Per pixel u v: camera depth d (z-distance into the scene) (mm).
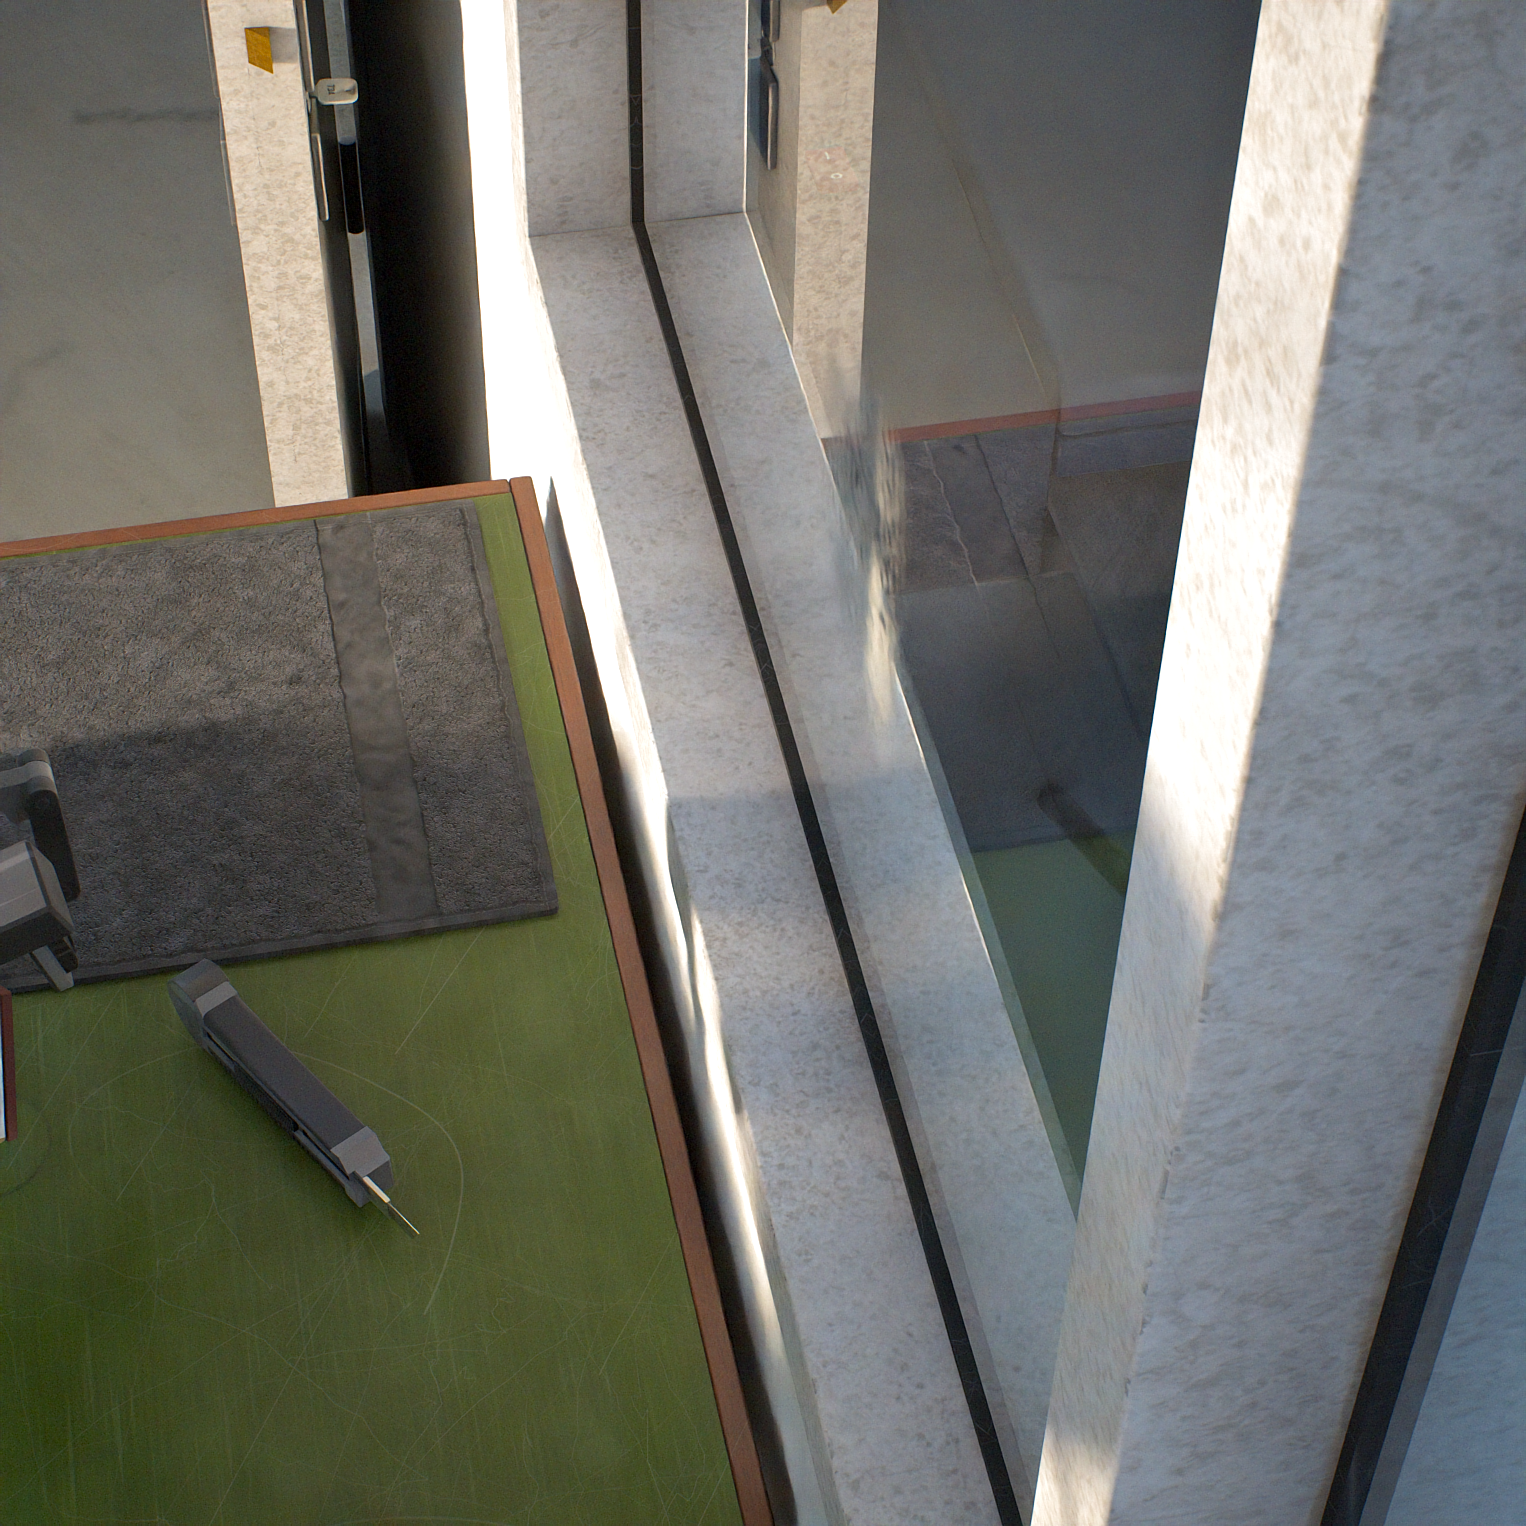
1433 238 416
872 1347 1080
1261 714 480
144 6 3499
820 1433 1064
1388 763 494
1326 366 429
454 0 1758
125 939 1371
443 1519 1191
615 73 1431
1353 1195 585
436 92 1982
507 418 1801
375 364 3096
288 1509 1192
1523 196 414
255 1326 1246
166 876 1396
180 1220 1279
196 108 3374
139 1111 1316
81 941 1371
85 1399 1223
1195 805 516
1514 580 469
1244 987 530
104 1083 1325
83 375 3078
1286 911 517
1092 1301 639
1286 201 431
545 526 1661
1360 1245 598
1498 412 443
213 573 1527
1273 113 432
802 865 1226
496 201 1677
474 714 1466
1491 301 427
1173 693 520
